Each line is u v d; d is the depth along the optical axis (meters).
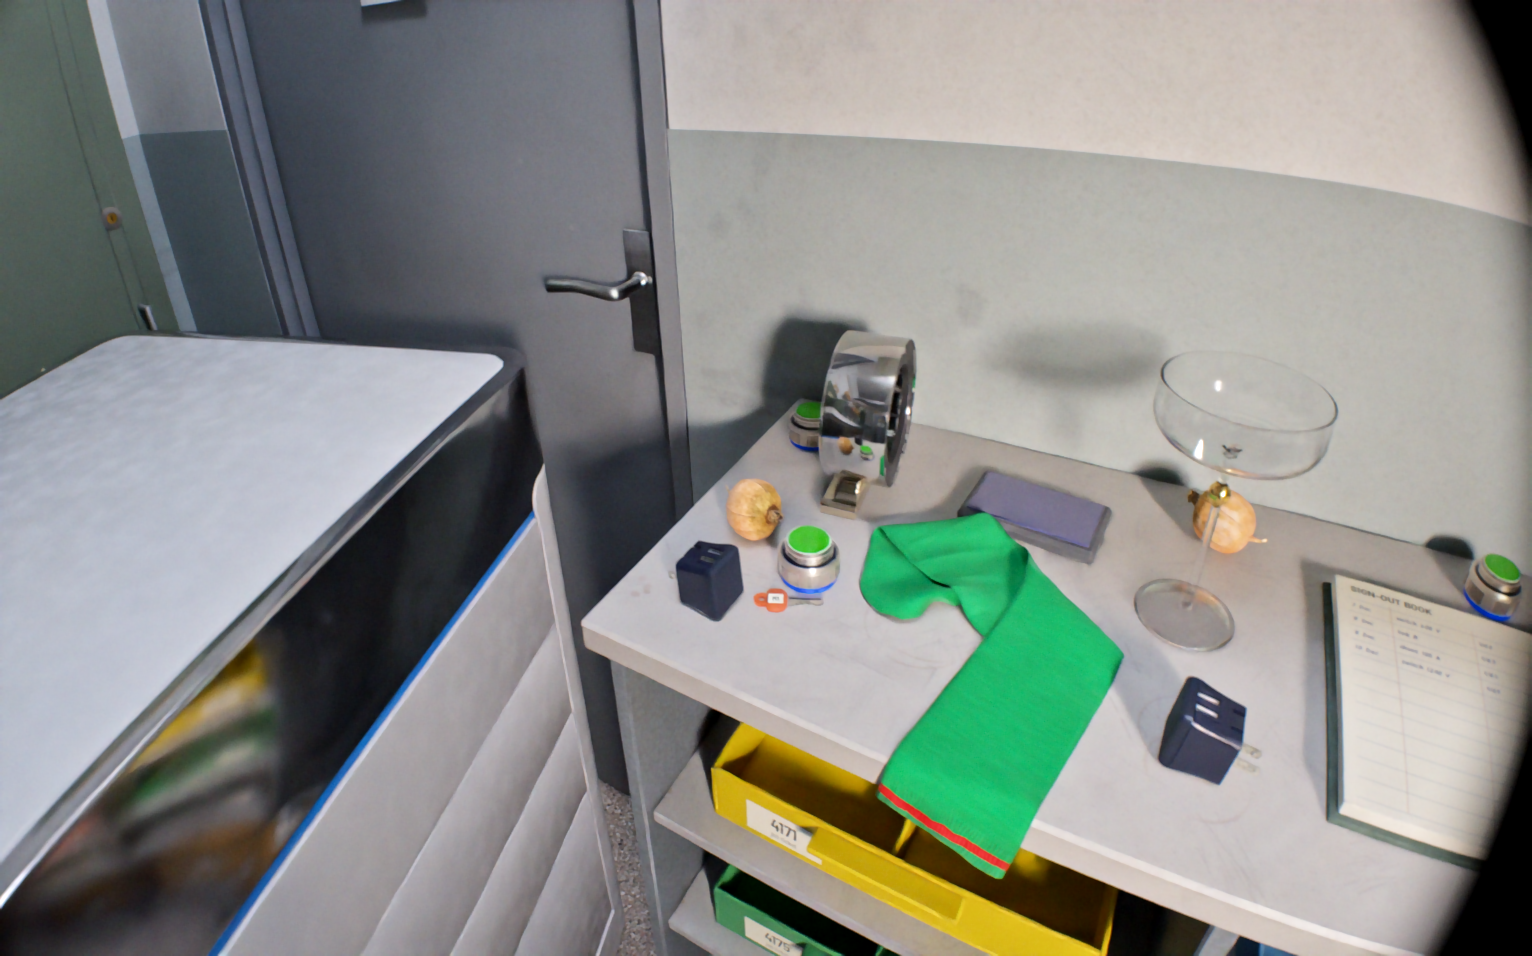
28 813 0.358
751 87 0.719
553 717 0.953
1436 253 0.474
